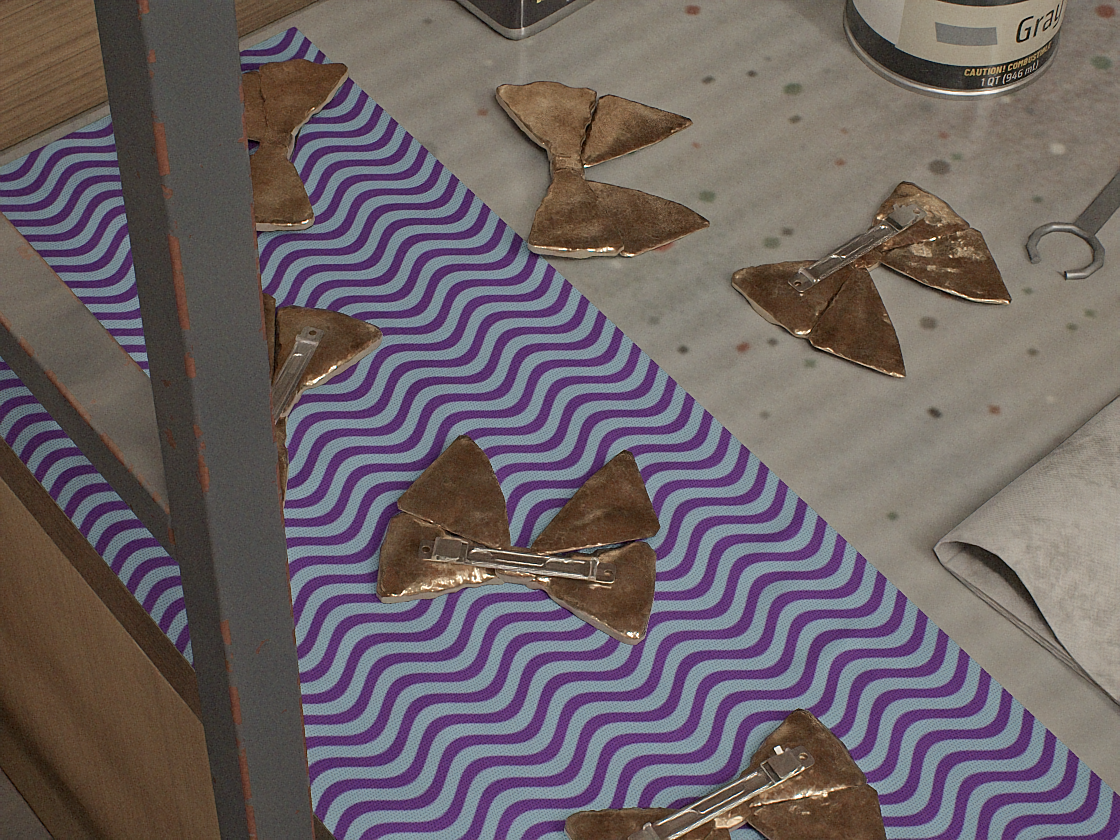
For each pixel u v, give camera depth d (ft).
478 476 3.393
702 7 4.085
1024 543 3.250
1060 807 3.101
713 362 3.577
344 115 3.892
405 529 3.331
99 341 2.521
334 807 3.078
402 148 3.846
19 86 3.762
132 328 3.590
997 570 3.322
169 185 1.960
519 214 3.763
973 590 3.315
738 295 3.664
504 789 3.101
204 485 2.246
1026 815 3.093
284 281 3.657
